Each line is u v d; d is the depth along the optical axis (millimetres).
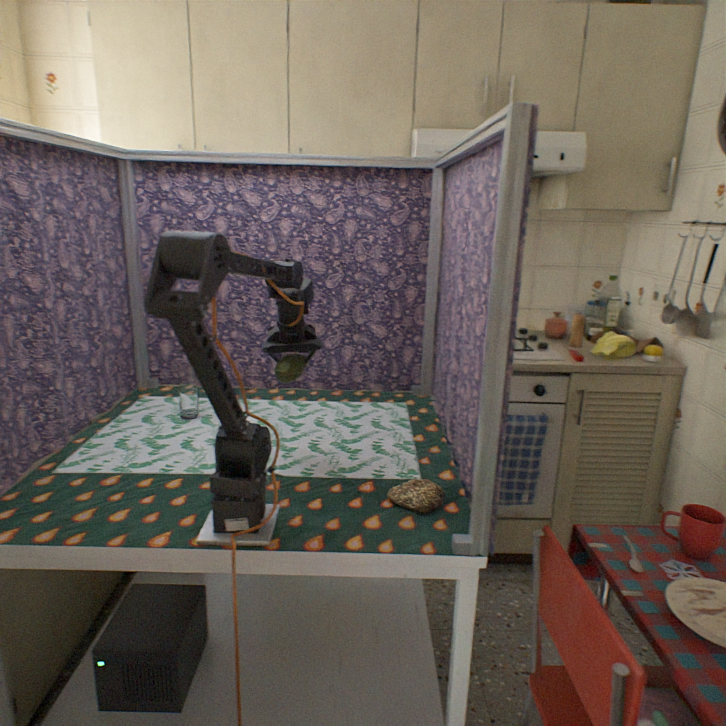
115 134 2032
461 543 981
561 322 2360
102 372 1597
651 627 938
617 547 1160
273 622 1638
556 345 2284
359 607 1709
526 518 2185
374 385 1861
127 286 1749
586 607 929
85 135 2338
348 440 1461
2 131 1079
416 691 1418
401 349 1838
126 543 997
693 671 851
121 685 1321
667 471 2115
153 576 1827
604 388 2031
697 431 1938
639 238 2359
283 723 1321
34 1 2206
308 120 2025
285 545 1003
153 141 2040
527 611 2037
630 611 991
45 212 1299
